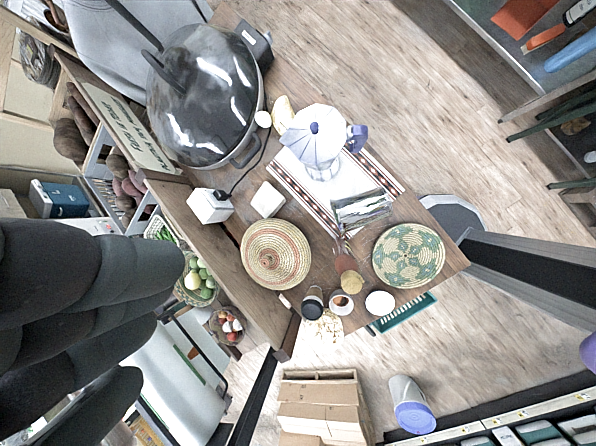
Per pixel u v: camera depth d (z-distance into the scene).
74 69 0.457
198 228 0.451
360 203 0.300
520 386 1.050
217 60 0.308
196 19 0.461
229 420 1.972
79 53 0.364
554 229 0.882
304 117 0.229
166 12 0.407
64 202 1.517
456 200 0.805
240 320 0.519
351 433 1.035
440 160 0.991
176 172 0.541
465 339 1.106
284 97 0.363
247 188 0.476
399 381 1.225
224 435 0.235
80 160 0.535
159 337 0.280
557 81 0.632
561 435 0.825
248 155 0.398
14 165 1.356
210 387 0.294
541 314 0.959
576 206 0.827
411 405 1.038
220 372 0.392
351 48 1.016
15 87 1.067
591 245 0.844
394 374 1.287
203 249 0.414
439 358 1.173
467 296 1.064
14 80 1.043
